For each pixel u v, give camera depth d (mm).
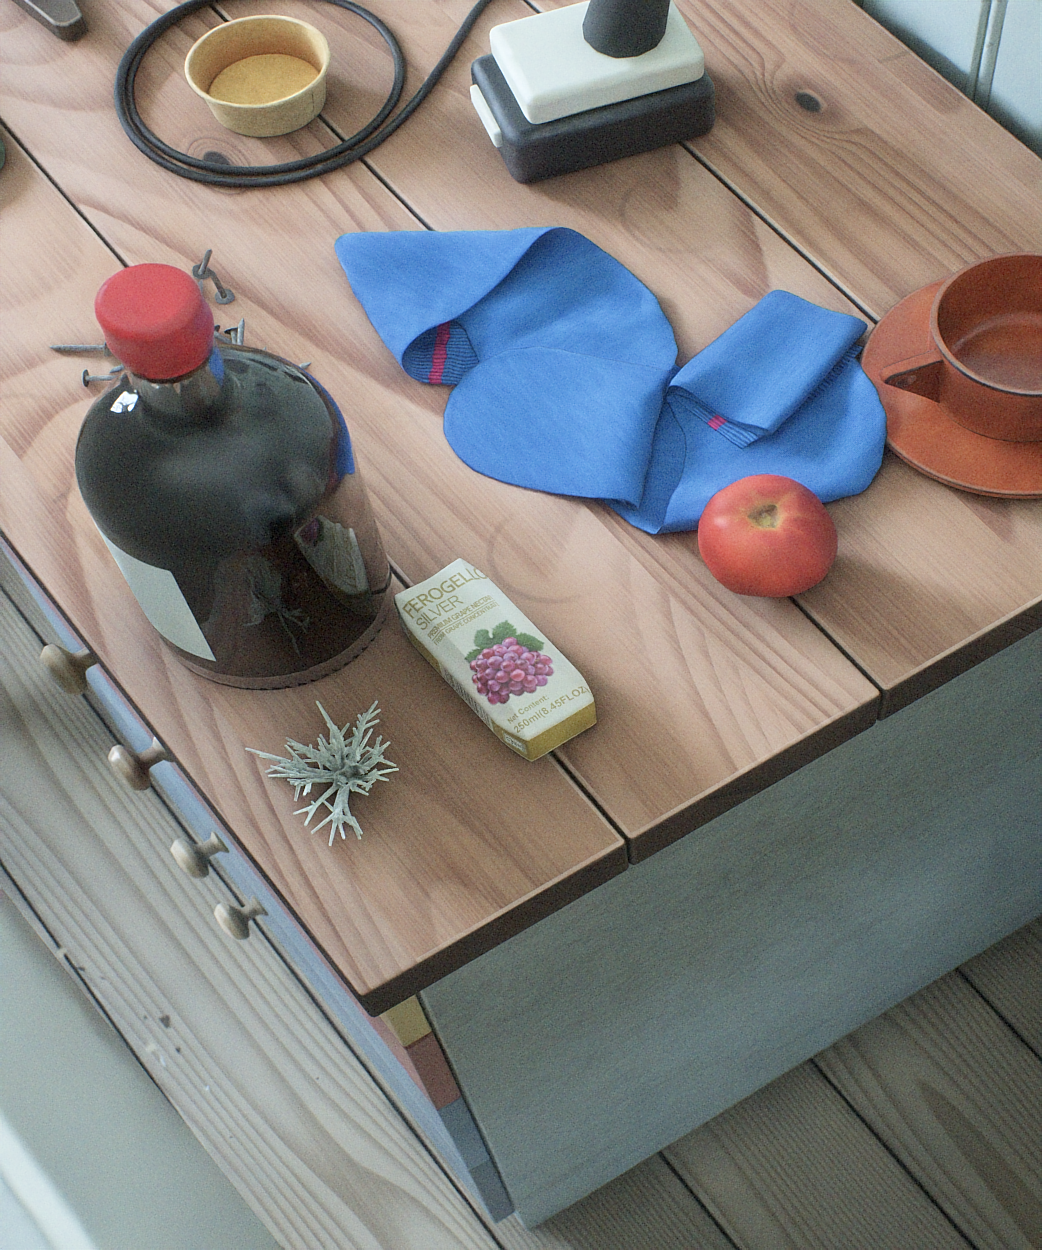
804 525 1030
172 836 1958
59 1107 558
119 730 2013
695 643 1064
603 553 1092
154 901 1929
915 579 1073
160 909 1925
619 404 1113
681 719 1045
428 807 1032
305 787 1023
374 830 1028
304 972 1787
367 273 1171
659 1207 1772
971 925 1736
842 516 1093
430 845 1023
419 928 1003
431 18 1273
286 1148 1815
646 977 1317
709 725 1043
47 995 855
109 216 1218
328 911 1010
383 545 1103
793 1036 1709
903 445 1098
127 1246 467
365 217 1205
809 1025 1708
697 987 1408
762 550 1026
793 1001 1603
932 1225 1750
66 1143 509
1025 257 1085
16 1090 494
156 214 1216
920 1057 1816
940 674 1070
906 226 1177
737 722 1043
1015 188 1185
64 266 1203
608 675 1059
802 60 1238
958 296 1095
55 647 1210
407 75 1253
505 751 1043
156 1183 663
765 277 1167
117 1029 1877
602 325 1153
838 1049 1824
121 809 1974
